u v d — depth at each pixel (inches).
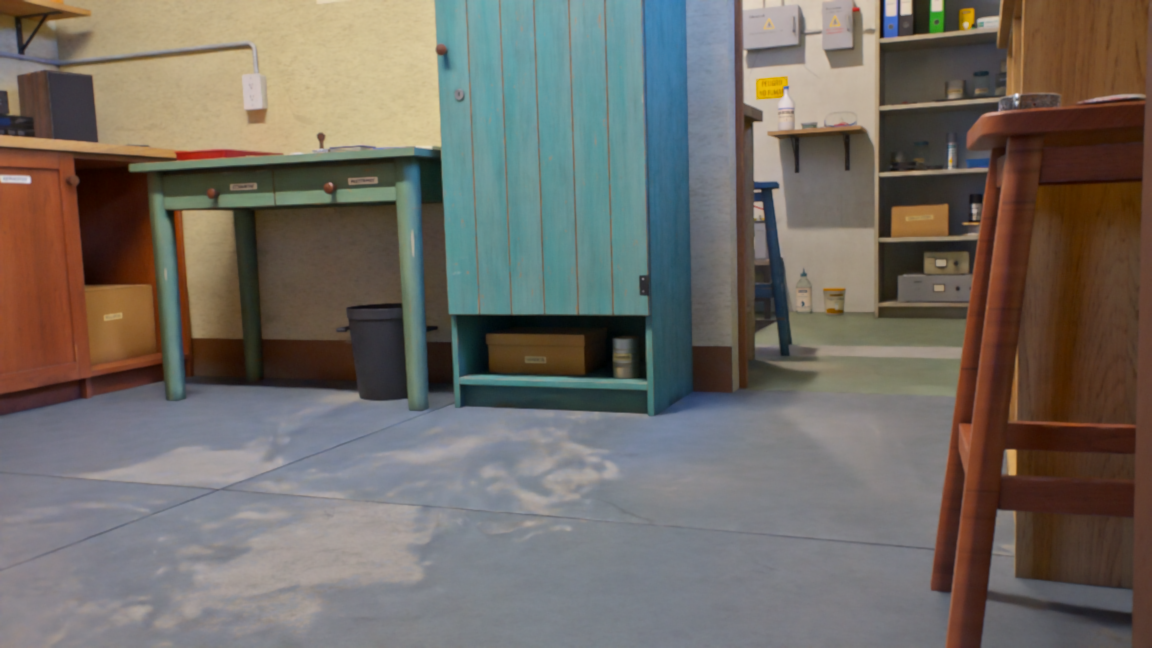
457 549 65.06
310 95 136.62
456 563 62.38
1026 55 54.15
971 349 52.20
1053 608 52.76
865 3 206.10
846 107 209.57
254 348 140.10
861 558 61.06
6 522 75.03
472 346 117.89
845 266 213.07
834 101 210.31
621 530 67.93
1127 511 40.97
